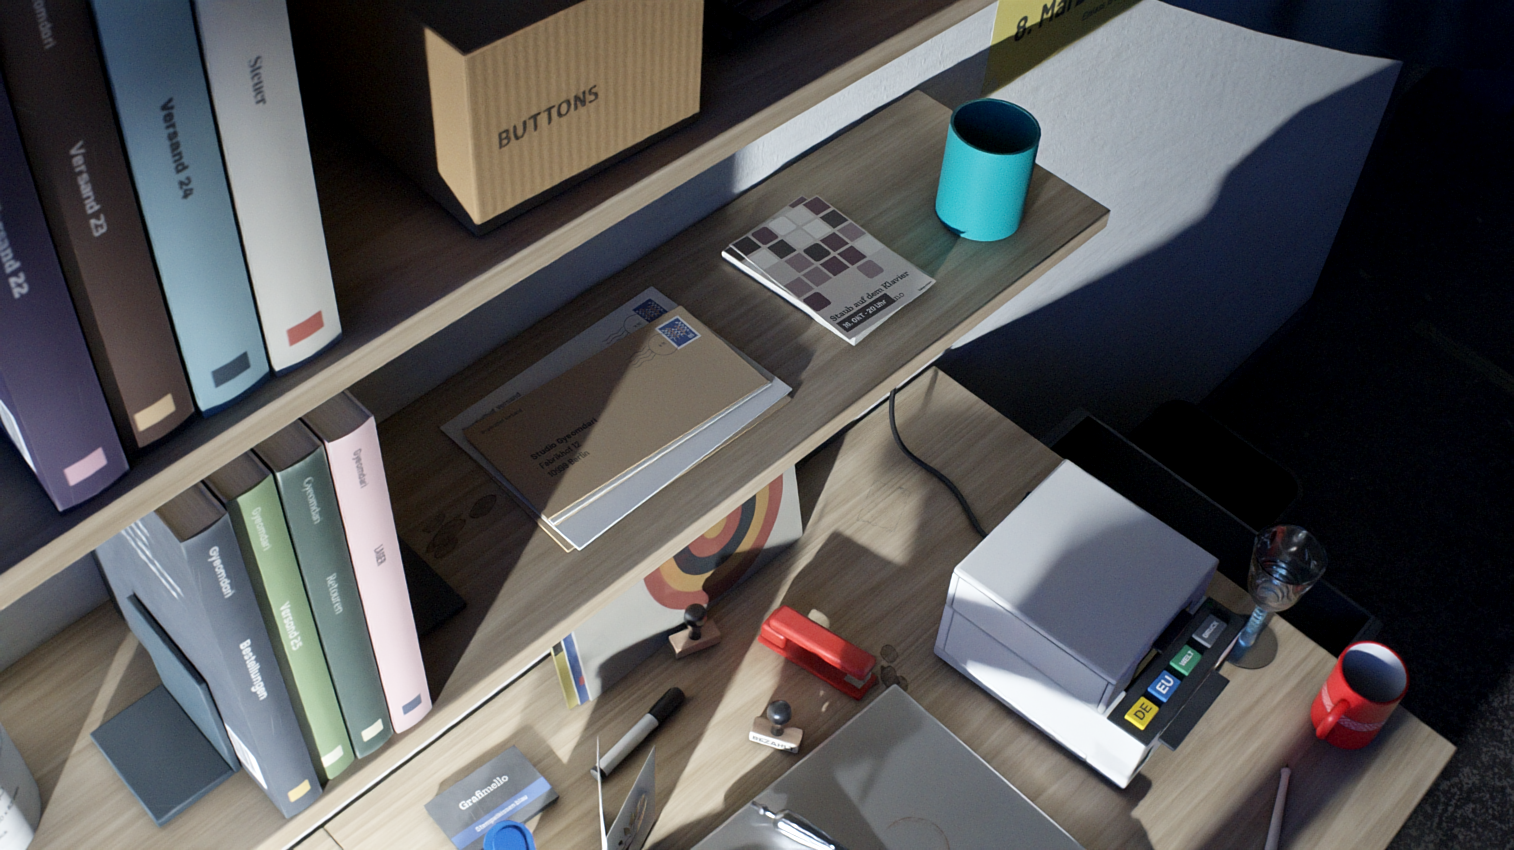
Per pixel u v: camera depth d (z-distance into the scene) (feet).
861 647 5.540
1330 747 5.375
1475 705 9.022
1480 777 8.683
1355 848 5.107
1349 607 7.049
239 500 2.605
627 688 5.359
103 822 3.195
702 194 4.573
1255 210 8.797
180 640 3.046
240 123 2.159
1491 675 9.176
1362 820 5.181
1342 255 11.676
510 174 2.735
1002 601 5.082
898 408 6.307
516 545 3.790
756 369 4.218
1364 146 9.885
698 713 5.314
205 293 2.296
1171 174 7.418
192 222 2.198
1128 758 5.074
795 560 5.773
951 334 4.398
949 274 4.534
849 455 6.126
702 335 4.266
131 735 3.317
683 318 4.303
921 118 5.012
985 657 5.315
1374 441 10.414
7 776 3.010
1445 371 10.924
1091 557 5.222
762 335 4.318
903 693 5.253
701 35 2.887
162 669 3.302
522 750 5.165
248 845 3.201
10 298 1.997
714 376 4.169
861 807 4.956
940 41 5.087
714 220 4.616
